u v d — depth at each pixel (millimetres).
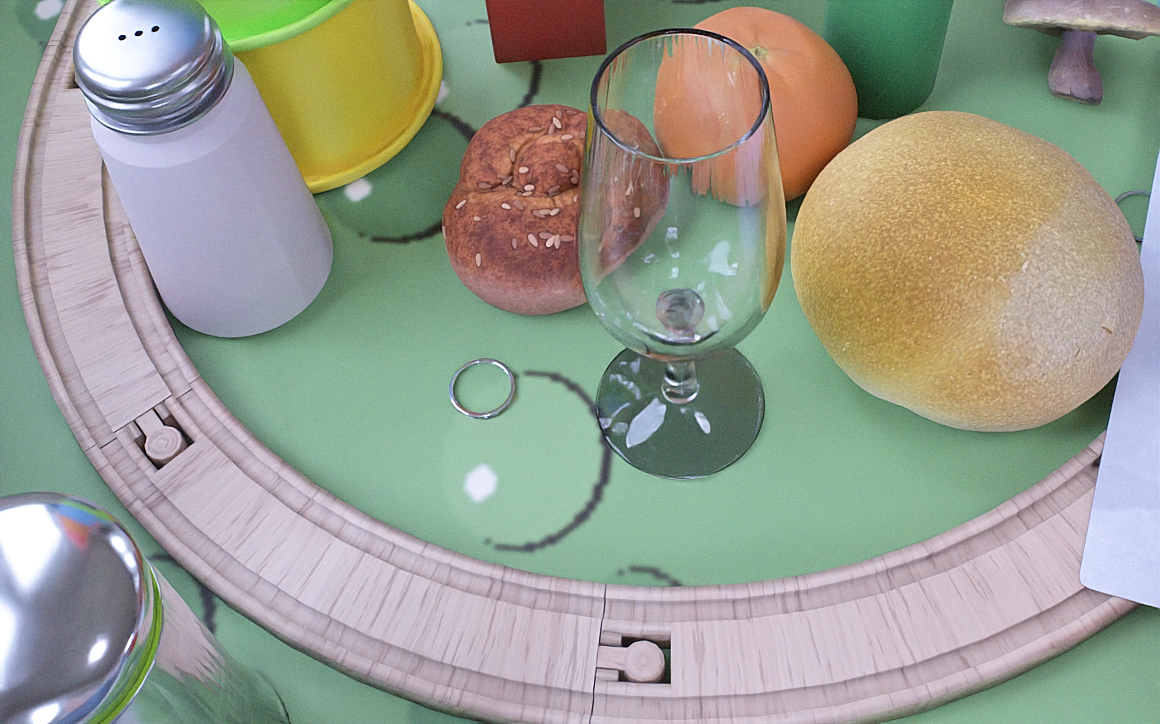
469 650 365
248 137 377
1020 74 470
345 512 388
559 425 411
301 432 416
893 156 390
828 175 403
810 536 388
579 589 372
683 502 396
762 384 414
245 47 402
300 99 432
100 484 411
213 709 308
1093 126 456
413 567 382
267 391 424
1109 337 369
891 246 375
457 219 422
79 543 269
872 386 389
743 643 361
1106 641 366
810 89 410
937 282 367
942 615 361
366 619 371
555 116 430
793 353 419
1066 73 447
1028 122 459
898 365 376
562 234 411
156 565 396
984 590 364
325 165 460
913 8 419
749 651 360
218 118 369
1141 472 378
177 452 404
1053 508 378
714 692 355
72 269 439
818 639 360
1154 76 466
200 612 388
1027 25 438
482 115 476
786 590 368
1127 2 424
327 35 417
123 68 349
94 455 403
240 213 389
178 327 439
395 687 363
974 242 367
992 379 367
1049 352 365
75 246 444
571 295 416
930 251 370
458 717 368
